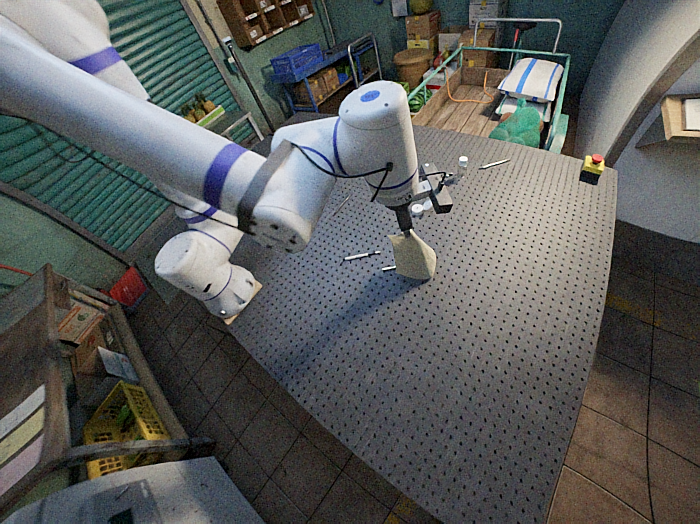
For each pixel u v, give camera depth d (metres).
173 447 1.005
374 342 0.668
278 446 1.205
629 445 0.842
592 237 0.671
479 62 2.095
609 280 1.254
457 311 0.661
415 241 0.637
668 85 0.688
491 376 0.560
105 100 0.247
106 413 1.243
